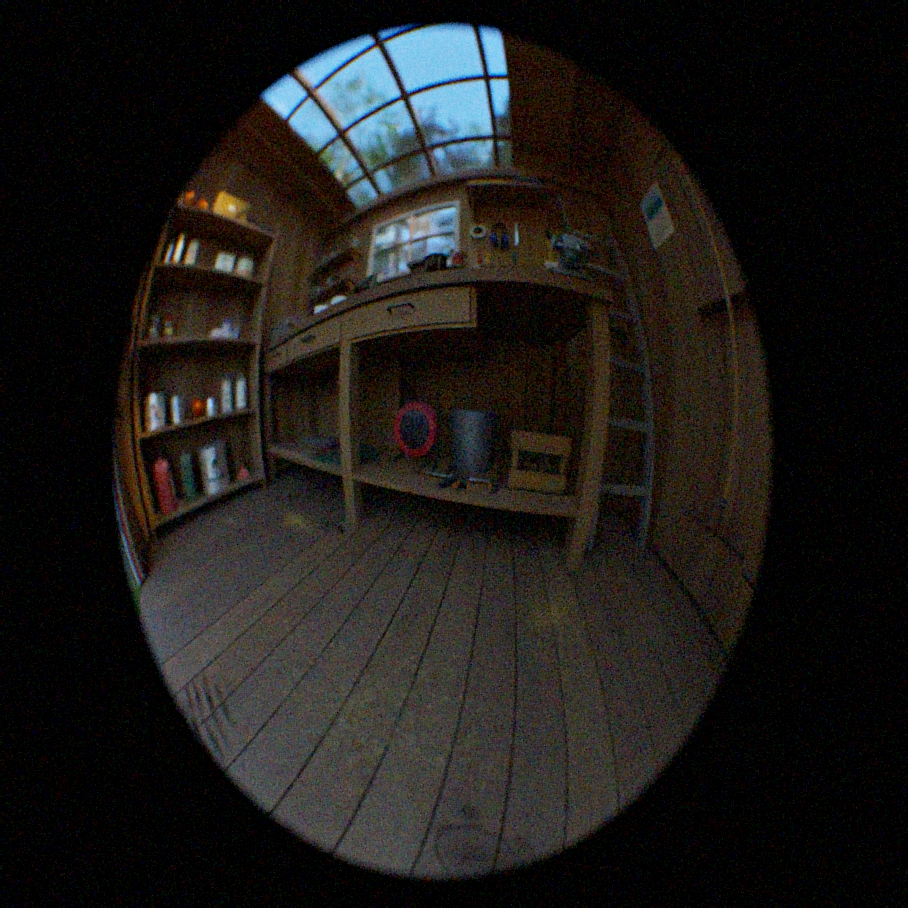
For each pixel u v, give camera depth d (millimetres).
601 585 504
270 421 1138
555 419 984
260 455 985
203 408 584
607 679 220
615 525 838
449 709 263
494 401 1192
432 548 788
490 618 485
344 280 1214
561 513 602
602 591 479
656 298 455
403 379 1266
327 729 169
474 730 219
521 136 506
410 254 1187
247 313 809
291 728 129
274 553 568
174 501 301
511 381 1141
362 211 1134
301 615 393
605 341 459
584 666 282
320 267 1263
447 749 185
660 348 512
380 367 1384
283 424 1364
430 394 1305
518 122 408
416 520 980
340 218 1217
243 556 475
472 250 1038
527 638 407
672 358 430
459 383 1239
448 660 372
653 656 182
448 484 773
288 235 918
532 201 788
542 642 386
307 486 1202
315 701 210
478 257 1004
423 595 564
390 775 126
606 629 347
